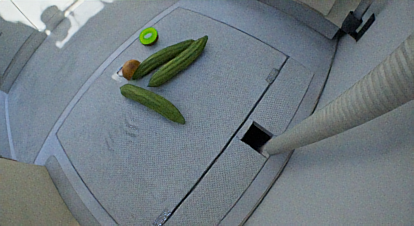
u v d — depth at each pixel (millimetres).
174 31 429
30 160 329
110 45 436
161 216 280
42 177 277
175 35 422
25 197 180
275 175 294
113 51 424
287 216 164
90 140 339
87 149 332
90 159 324
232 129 328
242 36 407
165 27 438
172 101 356
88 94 382
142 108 355
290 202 183
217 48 396
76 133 348
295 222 140
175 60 351
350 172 110
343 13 270
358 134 128
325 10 295
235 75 367
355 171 104
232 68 374
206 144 322
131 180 306
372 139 101
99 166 318
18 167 213
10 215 112
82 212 282
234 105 344
